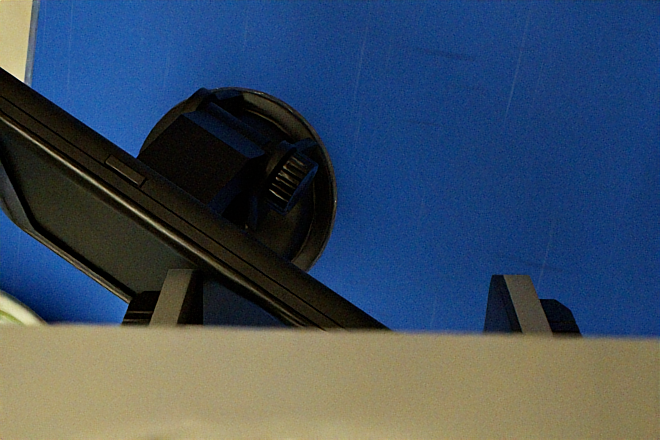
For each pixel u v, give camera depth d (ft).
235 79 1.028
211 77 1.037
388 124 0.984
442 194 0.985
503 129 0.945
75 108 1.108
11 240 1.194
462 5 0.925
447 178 0.979
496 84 0.935
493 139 0.951
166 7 1.032
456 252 0.998
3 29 1.105
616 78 0.896
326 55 0.986
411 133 0.978
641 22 0.875
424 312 1.029
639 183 0.915
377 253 1.029
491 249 0.984
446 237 0.997
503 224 0.972
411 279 1.024
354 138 1.001
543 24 0.904
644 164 0.909
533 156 0.943
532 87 0.924
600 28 0.888
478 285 1.000
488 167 0.961
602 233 0.941
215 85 1.039
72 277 1.177
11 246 1.196
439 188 0.985
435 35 0.942
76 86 1.099
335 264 1.050
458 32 0.934
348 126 1.000
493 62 0.930
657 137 0.898
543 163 0.941
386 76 0.971
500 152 0.953
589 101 0.910
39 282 1.197
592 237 0.945
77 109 1.107
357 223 1.027
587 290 0.962
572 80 0.910
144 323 0.687
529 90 0.926
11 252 1.199
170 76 1.054
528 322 0.632
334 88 0.993
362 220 1.024
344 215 1.030
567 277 0.965
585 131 0.919
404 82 0.966
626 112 0.901
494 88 0.937
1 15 1.101
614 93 0.900
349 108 0.994
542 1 0.899
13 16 1.096
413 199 0.998
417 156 0.983
